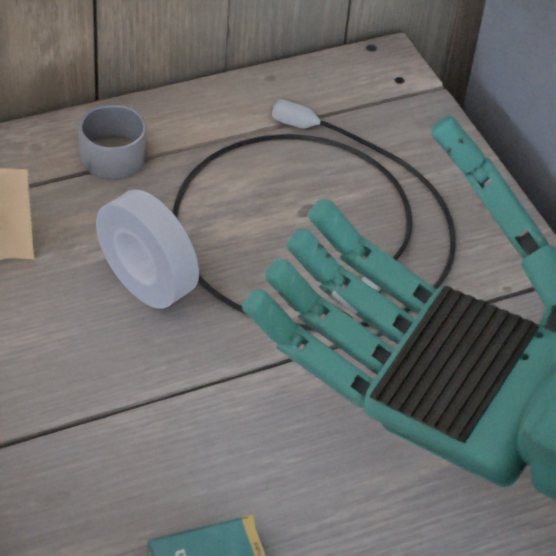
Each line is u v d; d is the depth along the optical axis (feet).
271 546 2.676
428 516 2.742
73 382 2.892
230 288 3.083
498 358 2.420
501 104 3.584
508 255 3.202
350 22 3.627
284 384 2.924
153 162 3.316
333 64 3.588
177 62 3.492
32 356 2.927
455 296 2.506
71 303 3.026
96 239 3.149
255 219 3.221
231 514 2.715
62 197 3.224
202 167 3.317
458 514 2.749
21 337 2.957
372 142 3.412
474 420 2.373
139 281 3.003
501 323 2.449
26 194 2.964
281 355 2.974
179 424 2.842
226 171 3.313
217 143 3.374
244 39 3.523
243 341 2.991
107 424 2.830
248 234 3.189
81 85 3.421
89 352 2.944
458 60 3.884
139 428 2.829
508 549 2.706
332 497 2.755
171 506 2.718
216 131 3.400
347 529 2.711
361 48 3.636
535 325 2.430
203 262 3.126
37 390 2.873
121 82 3.465
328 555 2.672
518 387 2.387
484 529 2.731
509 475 2.365
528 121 3.485
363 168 3.352
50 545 2.646
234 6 3.436
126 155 3.228
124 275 3.038
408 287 2.565
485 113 3.671
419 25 3.733
